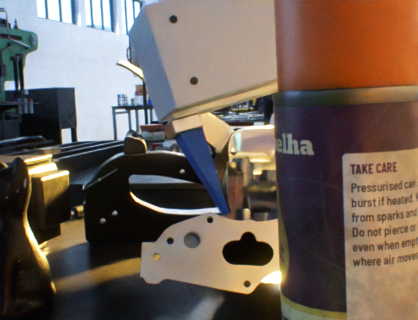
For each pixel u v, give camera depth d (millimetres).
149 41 495
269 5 519
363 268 254
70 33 12833
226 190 531
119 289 520
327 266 258
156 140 2152
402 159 253
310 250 262
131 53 9000
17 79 4122
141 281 540
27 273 464
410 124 253
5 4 10626
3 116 4127
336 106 249
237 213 468
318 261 260
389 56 249
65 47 12616
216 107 517
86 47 13517
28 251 466
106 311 468
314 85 255
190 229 436
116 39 15062
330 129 251
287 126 265
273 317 438
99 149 1549
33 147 4077
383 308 255
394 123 249
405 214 255
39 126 6567
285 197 272
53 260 627
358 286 255
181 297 492
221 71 499
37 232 614
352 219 252
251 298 481
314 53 254
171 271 430
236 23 508
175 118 503
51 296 478
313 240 260
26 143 4190
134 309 469
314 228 260
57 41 12309
